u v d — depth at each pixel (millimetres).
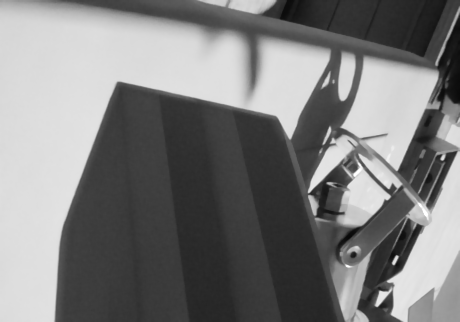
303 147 550
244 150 65
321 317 54
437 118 2374
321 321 54
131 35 327
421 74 720
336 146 607
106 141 67
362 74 583
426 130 2322
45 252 348
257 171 64
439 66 2122
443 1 2066
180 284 53
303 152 552
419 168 2198
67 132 322
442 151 2232
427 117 2262
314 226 63
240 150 65
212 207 59
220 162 63
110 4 314
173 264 54
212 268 54
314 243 60
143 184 58
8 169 301
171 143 63
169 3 361
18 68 280
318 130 559
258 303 54
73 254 73
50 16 282
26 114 295
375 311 2552
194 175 61
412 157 2204
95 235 65
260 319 53
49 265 355
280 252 58
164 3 356
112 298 56
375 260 2278
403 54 694
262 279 55
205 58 385
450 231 6856
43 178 322
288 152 67
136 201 57
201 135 65
